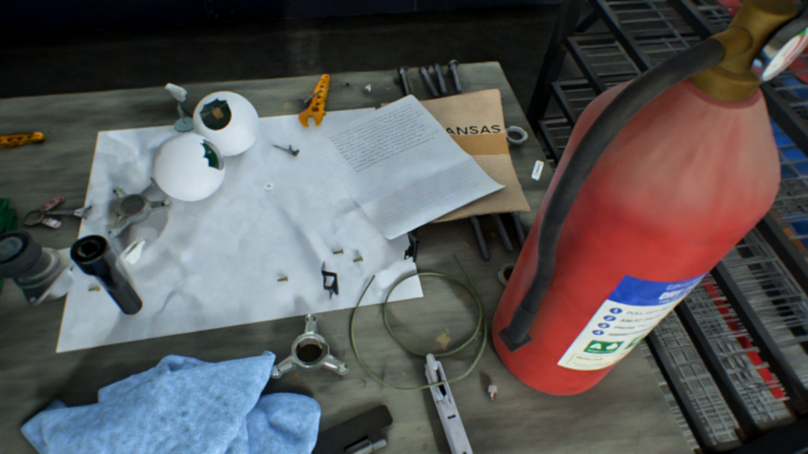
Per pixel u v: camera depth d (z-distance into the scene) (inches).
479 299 28.51
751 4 12.50
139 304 26.82
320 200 32.18
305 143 35.02
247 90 37.89
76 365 25.21
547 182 34.32
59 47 86.59
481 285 29.31
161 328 26.57
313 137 35.37
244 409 22.68
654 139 14.55
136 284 27.96
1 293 27.20
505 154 35.31
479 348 27.04
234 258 29.31
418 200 32.36
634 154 14.84
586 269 17.87
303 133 35.57
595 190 15.81
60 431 22.46
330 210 31.77
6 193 31.05
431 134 35.98
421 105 37.46
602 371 23.71
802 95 37.24
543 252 16.34
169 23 91.53
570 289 19.10
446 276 29.38
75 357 25.44
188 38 90.23
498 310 26.31
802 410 23.66
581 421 25.12
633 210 15.08
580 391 25.64
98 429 22.14
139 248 28.54
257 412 23.48
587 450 24.34
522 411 25.23
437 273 29.44
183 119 34.82
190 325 26.77
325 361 25.38
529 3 103.01
